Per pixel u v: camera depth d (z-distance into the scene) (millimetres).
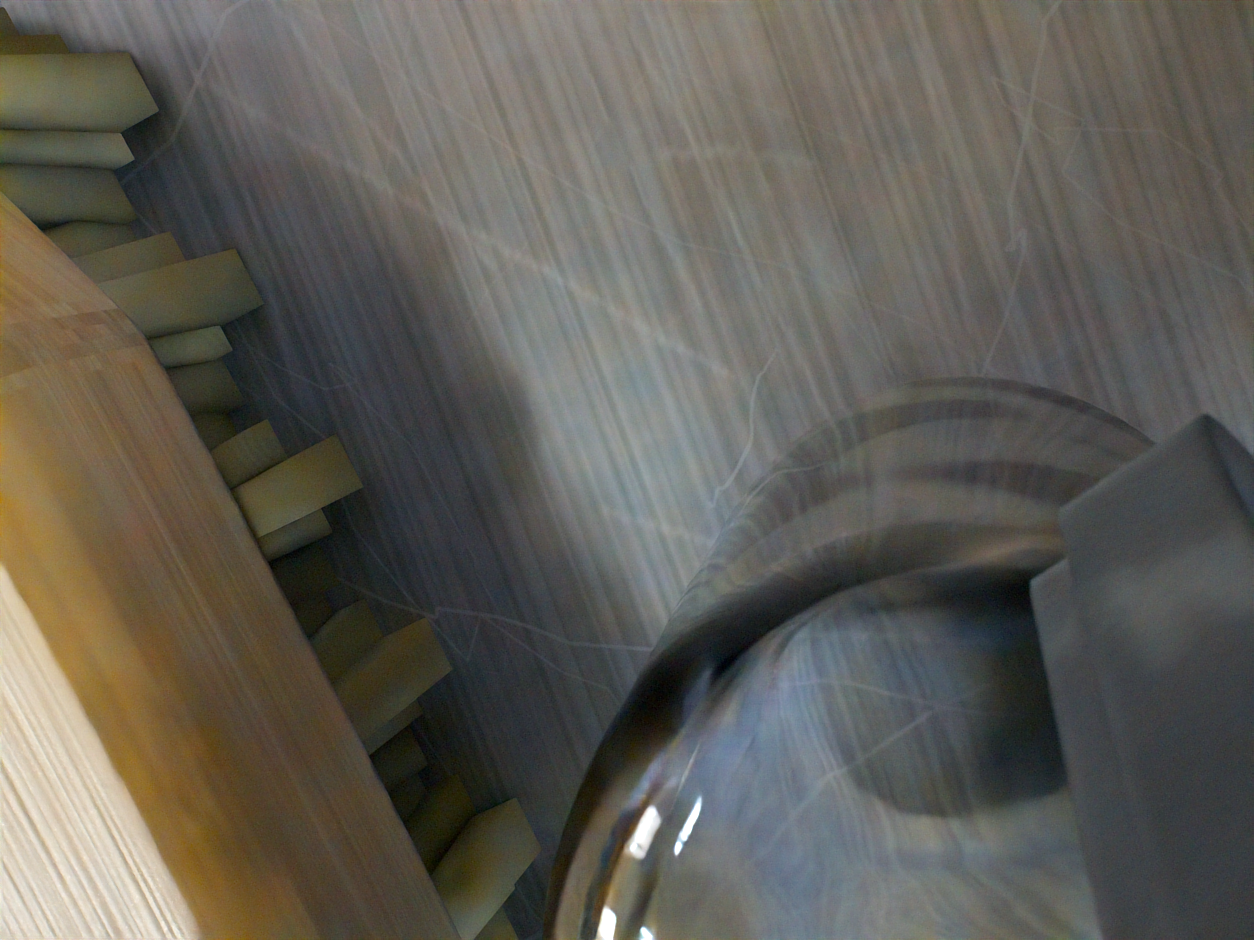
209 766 96
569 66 130
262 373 139
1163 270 124
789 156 128
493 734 141
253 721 101
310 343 138
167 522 102
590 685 139
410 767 139
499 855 134
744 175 128
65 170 130
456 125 132
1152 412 126
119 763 94
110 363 104
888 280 128
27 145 124
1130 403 126
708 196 129
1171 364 125
